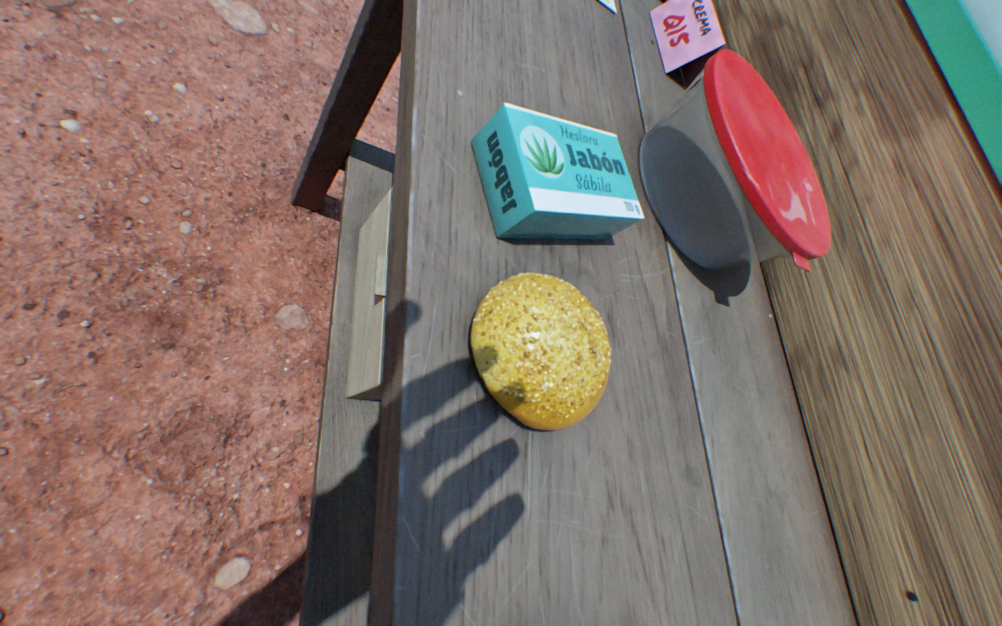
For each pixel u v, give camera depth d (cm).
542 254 23.4
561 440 20.2
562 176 21.1
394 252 19.7
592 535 19.7
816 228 31.4
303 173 82.5
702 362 30.3
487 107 24.3
